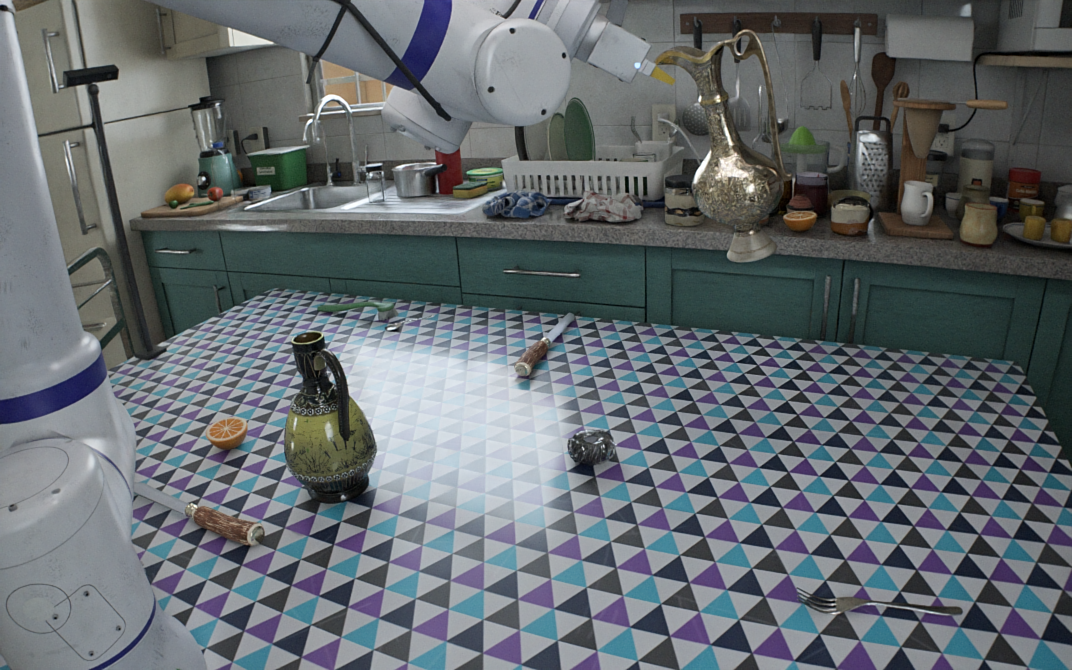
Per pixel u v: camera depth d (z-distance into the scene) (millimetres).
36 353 590
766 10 1771
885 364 1241
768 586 742
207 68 2628
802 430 1051
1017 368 1174
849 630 662
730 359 1313
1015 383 1121
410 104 717
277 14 499
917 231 1363
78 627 505
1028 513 790
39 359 594
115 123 2181
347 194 2393
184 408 1256
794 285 1485
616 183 1883
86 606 509
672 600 738
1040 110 1565
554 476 989
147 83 2279
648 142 1959
